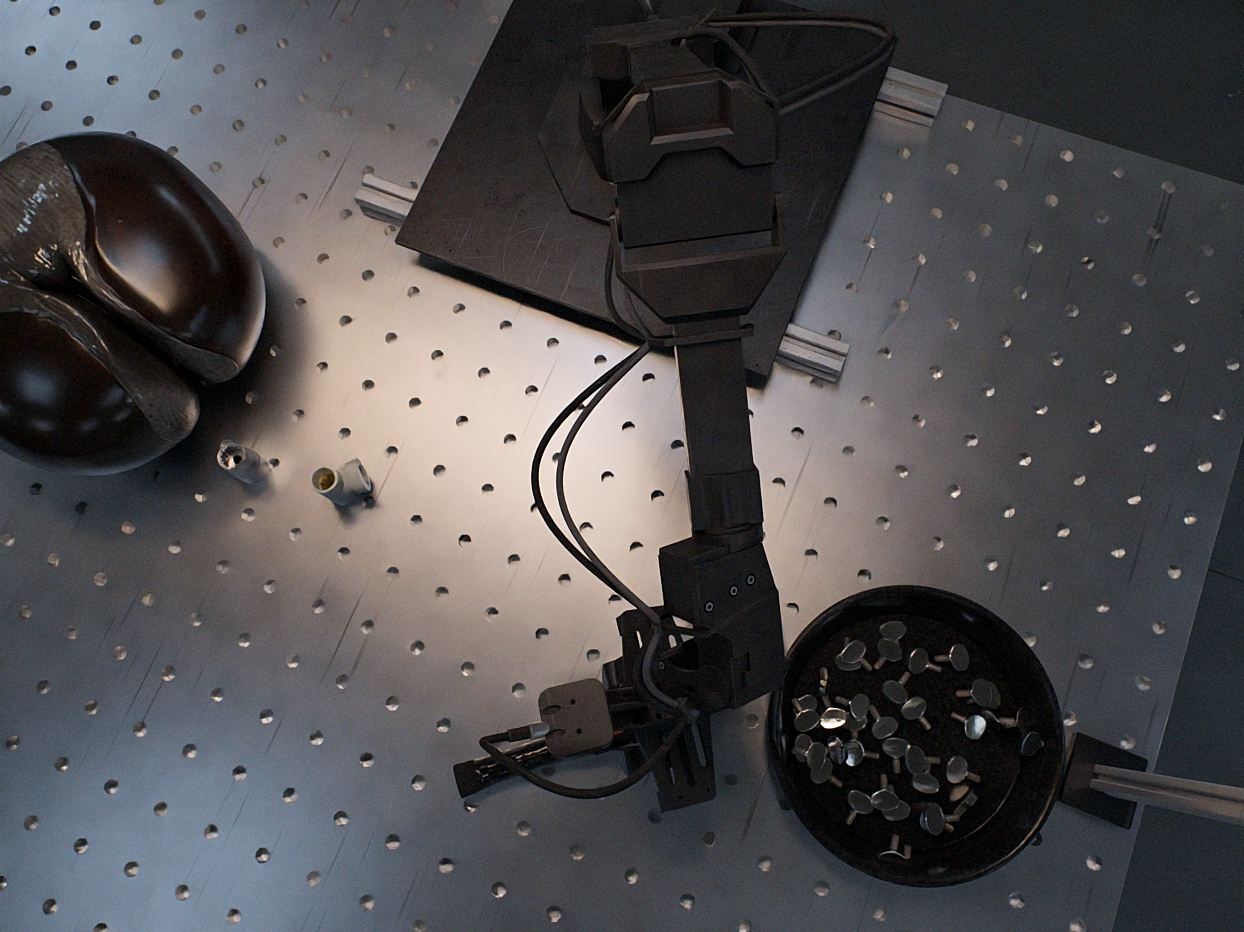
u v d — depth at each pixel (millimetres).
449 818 794
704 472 573
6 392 732
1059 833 772
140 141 813
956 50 1905
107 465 778
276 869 790
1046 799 741
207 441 881
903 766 787
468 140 904
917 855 765
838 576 828
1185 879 1529
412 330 900
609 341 889
